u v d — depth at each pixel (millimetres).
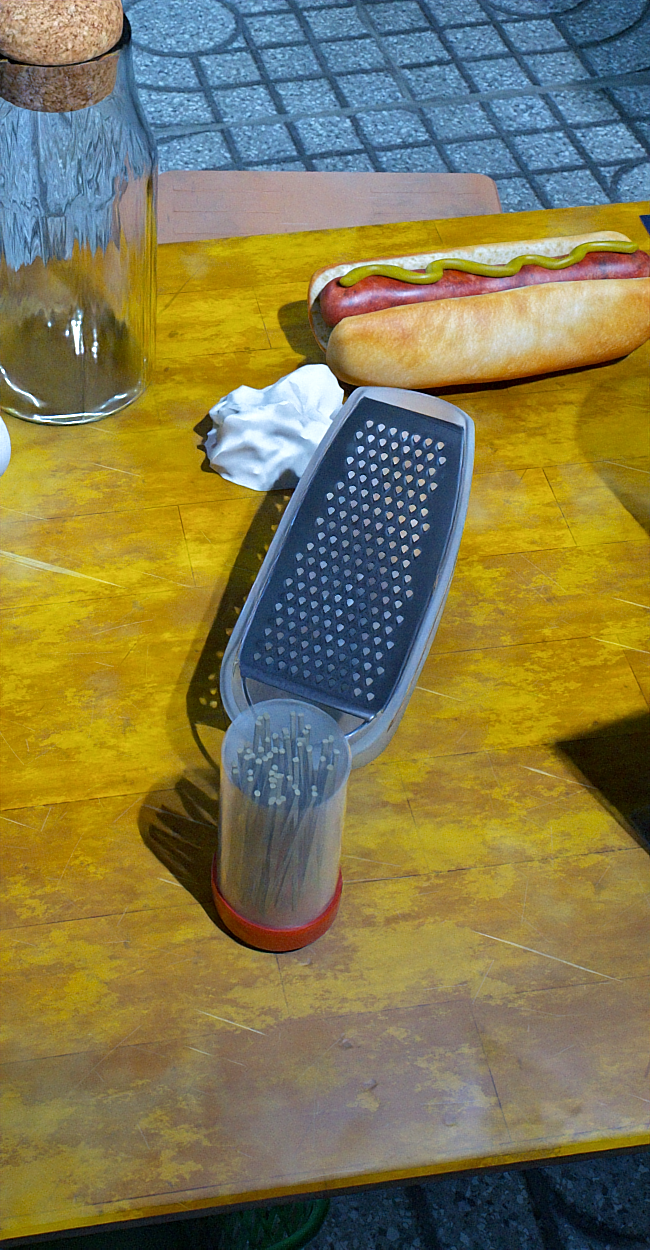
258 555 708
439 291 764
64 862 603
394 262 779
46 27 661
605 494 734
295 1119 538
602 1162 1031
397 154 1783
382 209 1245
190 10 1993
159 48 1932
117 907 591
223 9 1994
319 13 1988
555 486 737
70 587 695
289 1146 533
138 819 616
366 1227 1003
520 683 661
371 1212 1009
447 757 636
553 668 666
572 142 1799
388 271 764
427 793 624
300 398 740
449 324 749
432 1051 554
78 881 598
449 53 1926
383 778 629
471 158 1778
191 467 745
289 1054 553
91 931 584
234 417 721
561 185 1744
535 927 586
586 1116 540
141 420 766
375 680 597
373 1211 1010
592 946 581
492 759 635
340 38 1948
